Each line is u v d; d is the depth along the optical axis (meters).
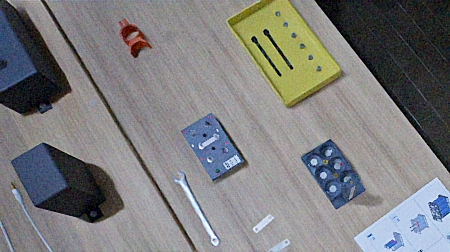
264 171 0.511
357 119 0.525
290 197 0.503
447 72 1.373
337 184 0.503
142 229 0.484
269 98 0.532
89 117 0.516
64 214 0.501
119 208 0.490
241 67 0.542
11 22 0.497
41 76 0.485
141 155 0.517
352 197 0.499
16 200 0.505
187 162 0.514
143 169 0.501
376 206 0.500
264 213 0.499
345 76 0.538
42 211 0.502
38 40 0.540
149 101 0.533
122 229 0.484
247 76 0.539
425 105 1.348
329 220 0.496
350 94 0.532
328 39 0.550
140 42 0.540
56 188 0.418
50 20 0.547
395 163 0.511
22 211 0.502
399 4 1.433
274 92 0.534
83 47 0.551
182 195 0.505
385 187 0.505
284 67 0.538
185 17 0.560
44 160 0.425
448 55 1.387
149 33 0.555
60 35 0.542
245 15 0.553
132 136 0.522
